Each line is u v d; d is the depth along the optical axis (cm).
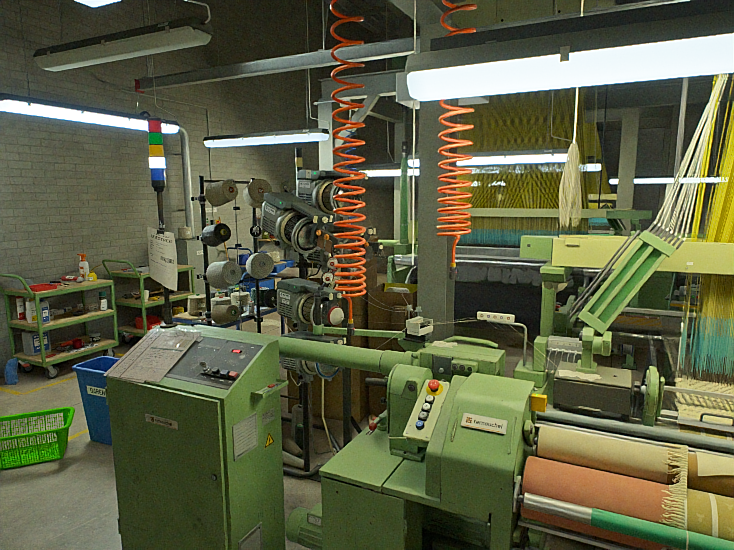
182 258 637.8
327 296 254.7
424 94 158.7
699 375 183.9
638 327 254.5
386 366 204.5
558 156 460.0
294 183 888.7
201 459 197.8
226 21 715.9
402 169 651.7
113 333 589.0
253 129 782.7
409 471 175.6
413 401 181.1
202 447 196.6
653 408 149.6
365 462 180.9
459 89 153.3
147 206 618.9
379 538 170.0
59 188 521.4
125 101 582.3
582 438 152.7
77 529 261.6
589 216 588.3
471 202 652.2
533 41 141.4
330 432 357.9
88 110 409.8
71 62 294.3
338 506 175.7
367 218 1149.9
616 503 136.4
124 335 588.8
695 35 123.9
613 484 139.9
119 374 215.4
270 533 222.6
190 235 642.5
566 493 141.7
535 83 144.0
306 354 222.0
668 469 140.8
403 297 362.3
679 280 418.5
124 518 225.6
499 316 208.6
